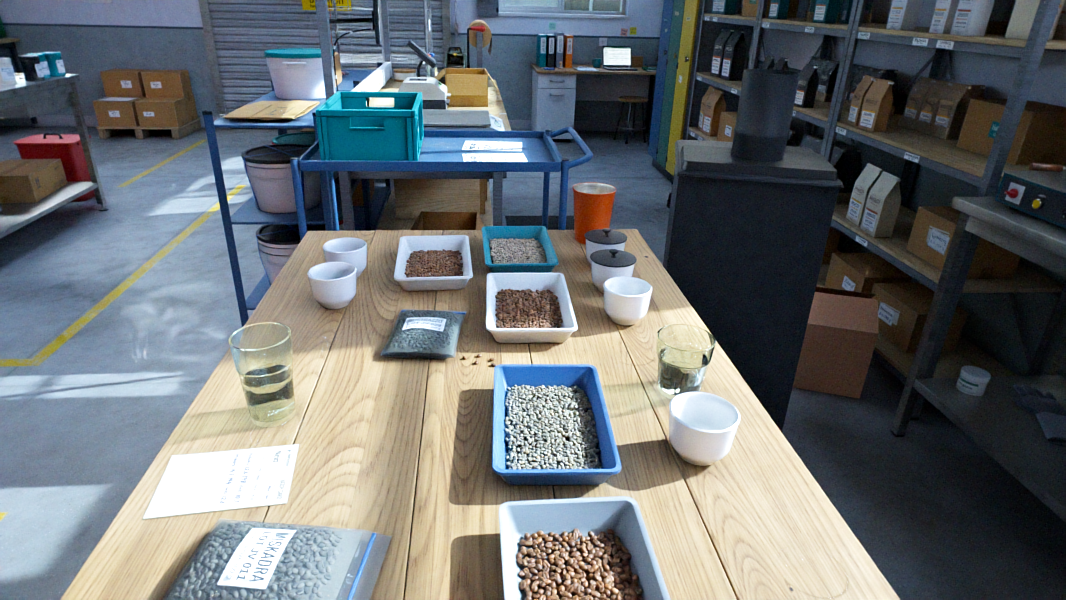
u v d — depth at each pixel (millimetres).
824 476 2154
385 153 2022
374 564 646
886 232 2695
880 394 2615
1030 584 1772
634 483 762
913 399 2290
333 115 1948
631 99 6781
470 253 1420
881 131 2726
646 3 6998
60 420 2327
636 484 761
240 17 6665
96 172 4373
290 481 749
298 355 1009
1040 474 1804
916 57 3070
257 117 2554
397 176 2712
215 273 3547
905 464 2221
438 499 730
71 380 2561
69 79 4051
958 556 1856
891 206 2646
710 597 620
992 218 1868
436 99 2950
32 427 2286
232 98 6990
